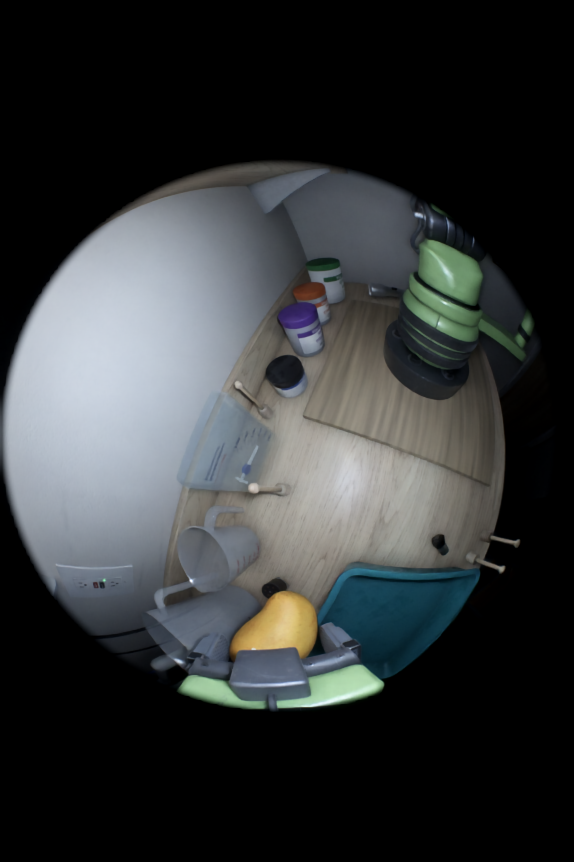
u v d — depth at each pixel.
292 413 0.310
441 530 0.157
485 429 0.152
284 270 0.322
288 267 0.330
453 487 0.170
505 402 0.363
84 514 0.095
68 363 0.063
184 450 0.246
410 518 0.188
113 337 0.104
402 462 0.219
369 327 0.299
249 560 0.248
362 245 0.260
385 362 0.263
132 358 0.136
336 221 0.196
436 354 0.152
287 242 0.275
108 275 0.052
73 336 0.056
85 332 0.068
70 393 0.076
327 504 0.241
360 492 0.230
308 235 0.286
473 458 0.156
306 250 0.356
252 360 0.306
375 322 0.298
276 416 0.320
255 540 0.258
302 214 0.196
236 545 0.265
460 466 0.165
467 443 0.167
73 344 0.060
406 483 0.207
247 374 0.305
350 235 0.237
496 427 0.145
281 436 0.303
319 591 0.193
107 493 0.132
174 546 0.219
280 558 0.234
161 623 0.157
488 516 0.113
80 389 0.087
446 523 0.157
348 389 0.274
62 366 0.057
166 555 0.223
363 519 0.215
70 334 0.051
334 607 0.169
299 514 0.251
